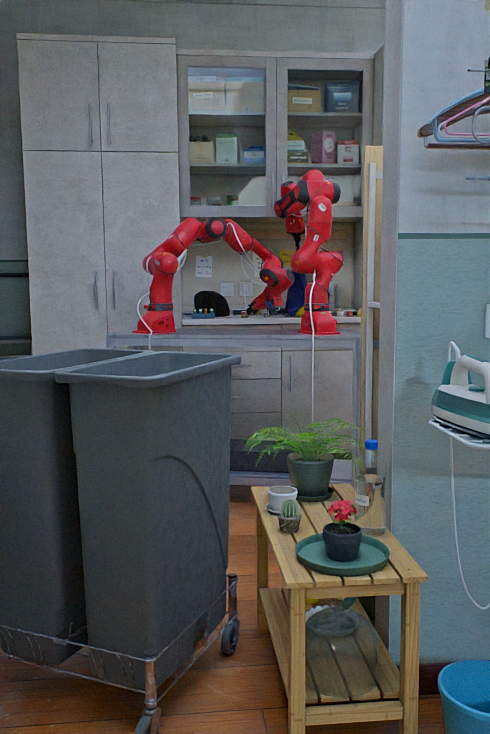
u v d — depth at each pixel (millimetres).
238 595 2450
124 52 3654
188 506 1773
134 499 1623
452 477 1687
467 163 1713
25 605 1803
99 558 1686
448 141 1592
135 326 3839
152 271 3492
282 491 1988
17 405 1714
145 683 1656
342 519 1629
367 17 4300
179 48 4214
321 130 4335
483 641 1881
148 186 3751
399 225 1716
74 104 3662
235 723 1757
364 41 4316
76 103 3663
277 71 3916
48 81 3636
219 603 1992
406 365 1762
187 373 1683
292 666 1550
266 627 2186
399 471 1796
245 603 2391
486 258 1748
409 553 1828
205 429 1819
